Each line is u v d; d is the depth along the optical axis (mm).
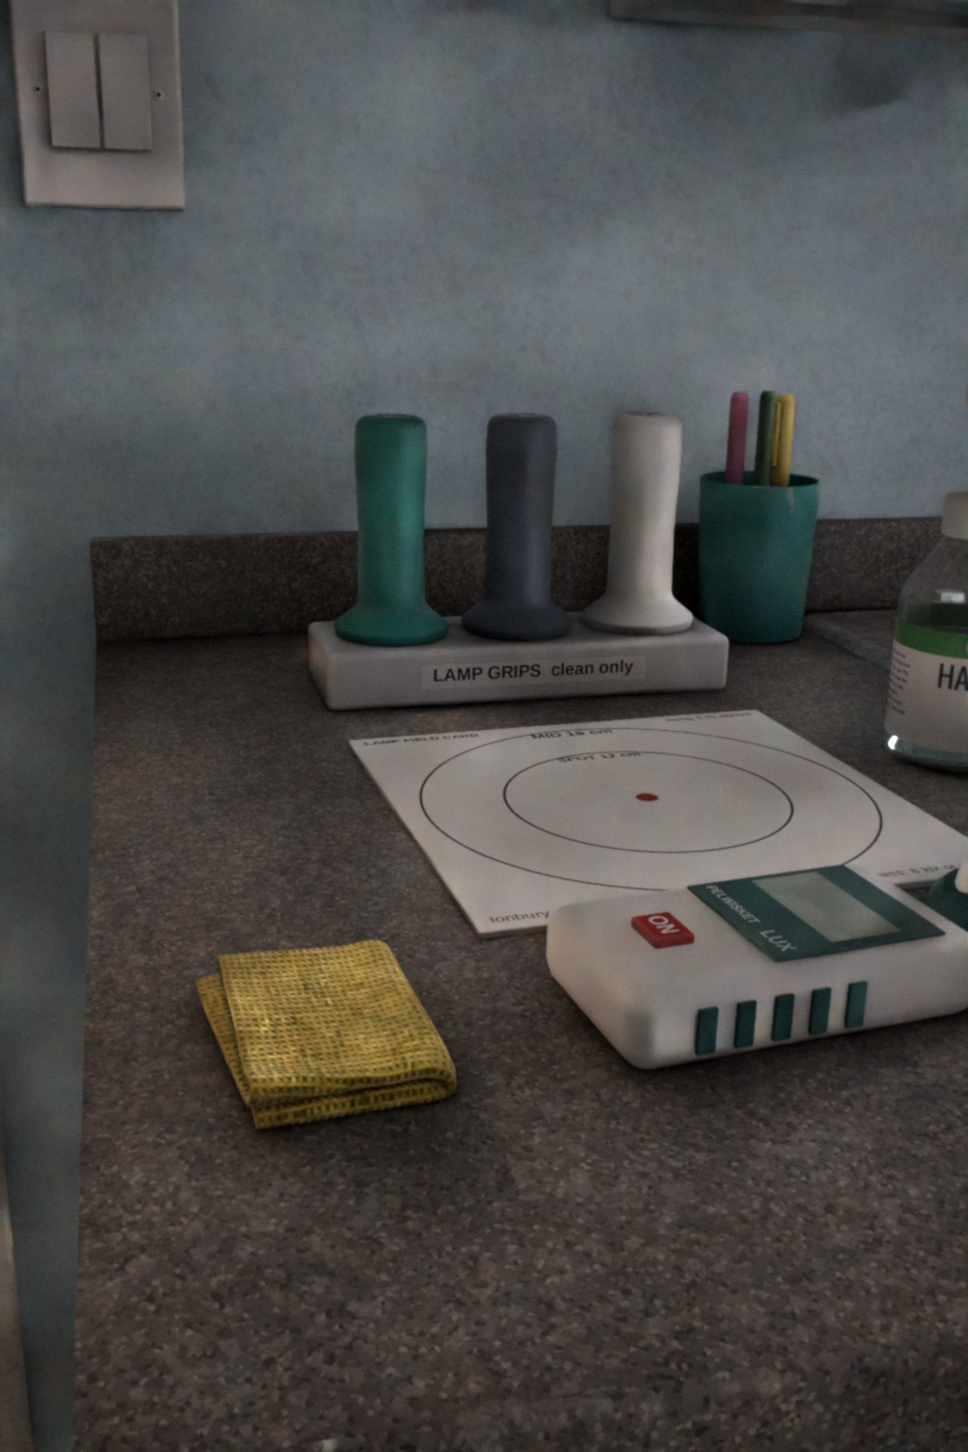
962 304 922
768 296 889
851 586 945
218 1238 325
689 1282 313
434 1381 284
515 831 557
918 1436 300
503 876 515
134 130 763
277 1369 286
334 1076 368
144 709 712
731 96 847
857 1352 294
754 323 893
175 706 718
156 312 806
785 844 549
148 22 753
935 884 471
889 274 904
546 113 824
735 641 861
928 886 521
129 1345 292
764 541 836
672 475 741
